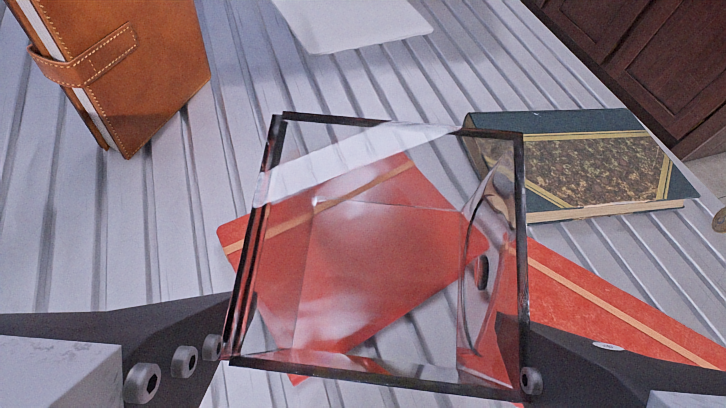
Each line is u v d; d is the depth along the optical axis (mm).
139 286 300
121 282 300
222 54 475
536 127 438
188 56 394
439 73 513
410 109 463
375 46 529
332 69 487
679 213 427
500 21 628
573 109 470
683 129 1512
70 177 347
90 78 291
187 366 73
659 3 1499
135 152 371
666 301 357
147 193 362
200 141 391
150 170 377
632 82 1660
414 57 537
